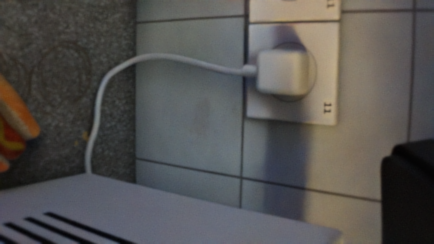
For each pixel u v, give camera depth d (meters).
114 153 0.483
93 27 0.445
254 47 0.397
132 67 0.494
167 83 0.472
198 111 0.451
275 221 0.304
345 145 0.365
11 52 0.374
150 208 0.328
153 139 0.490
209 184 0.451
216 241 0.267
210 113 0.442
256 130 0.414
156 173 0.492
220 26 0.427
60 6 0.410
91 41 0.445
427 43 0.319
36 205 0.324
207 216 0.313
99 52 0.454
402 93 0.334
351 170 0.364
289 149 0.396
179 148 0.469
